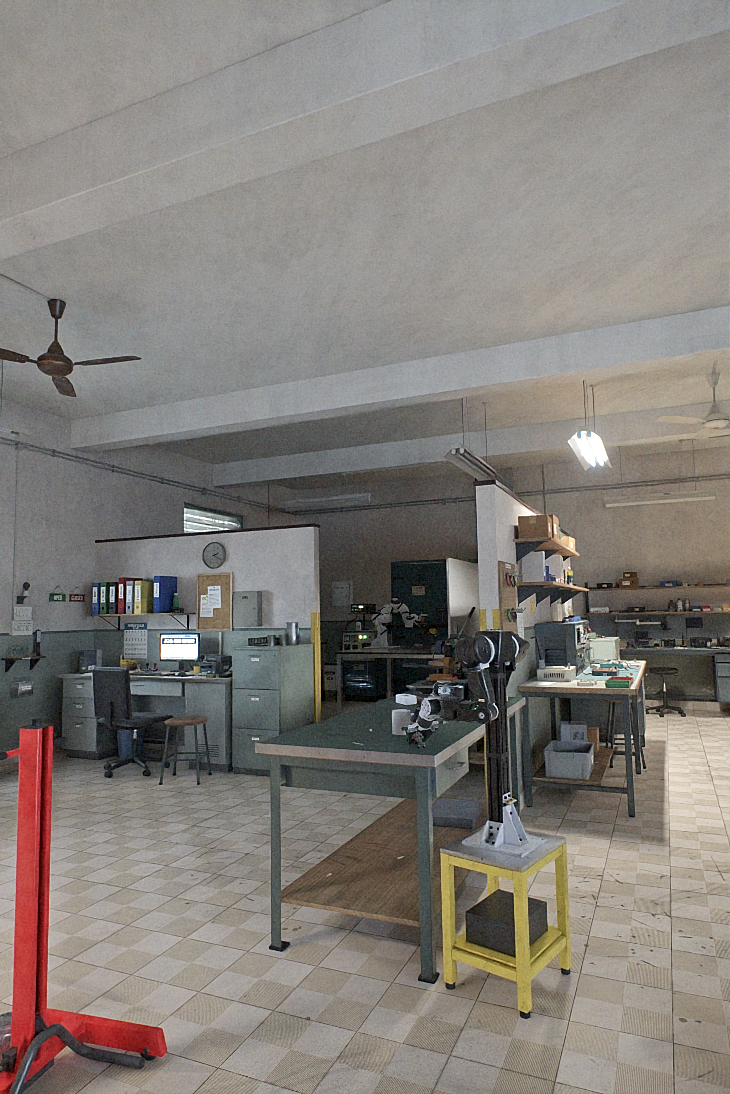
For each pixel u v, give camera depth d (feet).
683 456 29.152
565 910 8.040
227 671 20.532
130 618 22.768
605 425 23.518
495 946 7.610
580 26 6.631
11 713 20.286
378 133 8.063
